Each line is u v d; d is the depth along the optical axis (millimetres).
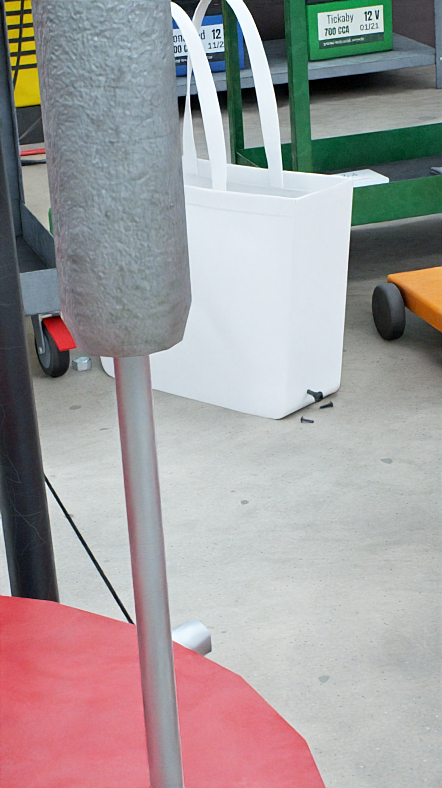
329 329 2978
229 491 2727
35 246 3497
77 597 2436
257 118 5063
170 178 425
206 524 2624
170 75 420
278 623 2334
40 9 412
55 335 3157
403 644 2264
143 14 409
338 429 2926
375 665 2220
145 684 478
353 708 2130
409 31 5754
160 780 487
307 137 3447
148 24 410
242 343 2954
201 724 634
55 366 3188
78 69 411
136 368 446
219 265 2939
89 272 428
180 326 441
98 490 2760
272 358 2939
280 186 3010
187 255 437
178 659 678
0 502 849
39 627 708
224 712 641
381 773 2000
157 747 483
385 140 3947
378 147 3947
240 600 2399
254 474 2780
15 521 845
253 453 2856
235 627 2331
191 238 2969
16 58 4846
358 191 3517
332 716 2117
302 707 2139
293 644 2281
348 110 5087
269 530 2592
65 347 3138
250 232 2886
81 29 407
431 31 5775
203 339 3014
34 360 3320
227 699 649
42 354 3226
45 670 676
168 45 418
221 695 652
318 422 2959
